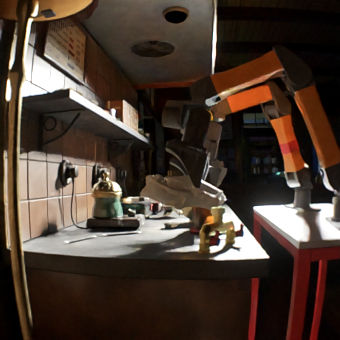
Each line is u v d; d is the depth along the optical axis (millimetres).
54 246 664
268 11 3001
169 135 2988
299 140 6738
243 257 550
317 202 2762
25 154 715
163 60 1550
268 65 704
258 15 3019
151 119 2366
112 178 1454
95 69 1224
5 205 619
